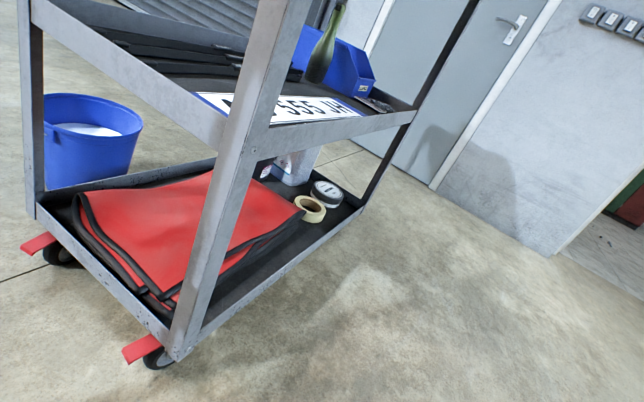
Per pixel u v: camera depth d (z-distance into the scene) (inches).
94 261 23.64
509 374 40.14
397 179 83.99
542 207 76.64
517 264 68.89
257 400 26.23
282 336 32.05
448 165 84.45
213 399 25.05
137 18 25.37
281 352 30.58
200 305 19.50
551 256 81.15
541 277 68.15
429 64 80.98
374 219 60.42
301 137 18.37
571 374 44.95
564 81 68.78
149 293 23.92
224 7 105.98
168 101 15.74
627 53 63.23
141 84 16.33
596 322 60.90
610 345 55.80
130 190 30.19
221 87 22.76
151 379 24.53
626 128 66.11
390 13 82.15
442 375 35.86
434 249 59.83
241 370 27.72
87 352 24.36
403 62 83.70
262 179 45.19
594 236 115.65
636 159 66.62
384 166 46.58
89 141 31.91
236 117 13.88
